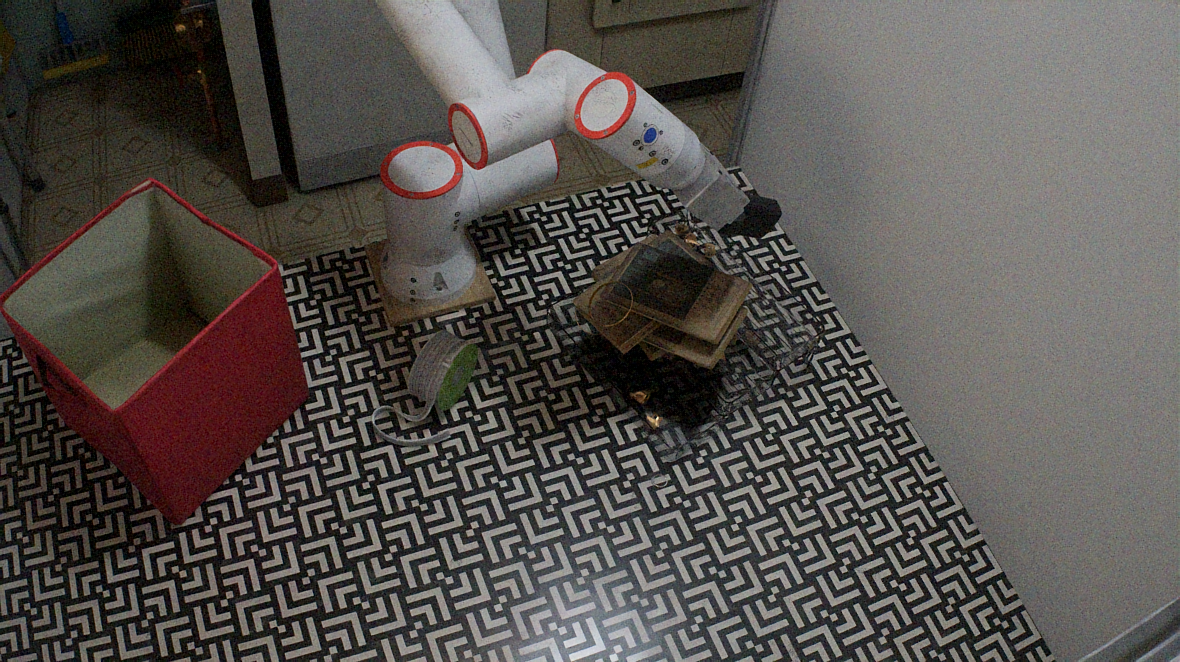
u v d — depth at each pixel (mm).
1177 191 869
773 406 1446
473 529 1289
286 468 1323
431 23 1116
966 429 1314
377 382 1423
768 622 1233
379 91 2477
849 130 1410
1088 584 1121
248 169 2706
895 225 1363
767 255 1634
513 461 1359
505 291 1547
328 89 2411
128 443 1083
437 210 1375
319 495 1302
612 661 1188
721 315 1315
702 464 1376
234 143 2770
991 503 1292
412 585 1233
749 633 1222
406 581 1235
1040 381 1144
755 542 1305
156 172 2679
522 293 1546
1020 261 1131
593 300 1389
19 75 2811
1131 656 310
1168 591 982
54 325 1222
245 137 2427
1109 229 976
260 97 2353
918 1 1180
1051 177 1044
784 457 1392
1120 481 1038
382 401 1404
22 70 2797
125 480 1286
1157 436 968
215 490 1291
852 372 1495
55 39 2774
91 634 1140
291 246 2536
